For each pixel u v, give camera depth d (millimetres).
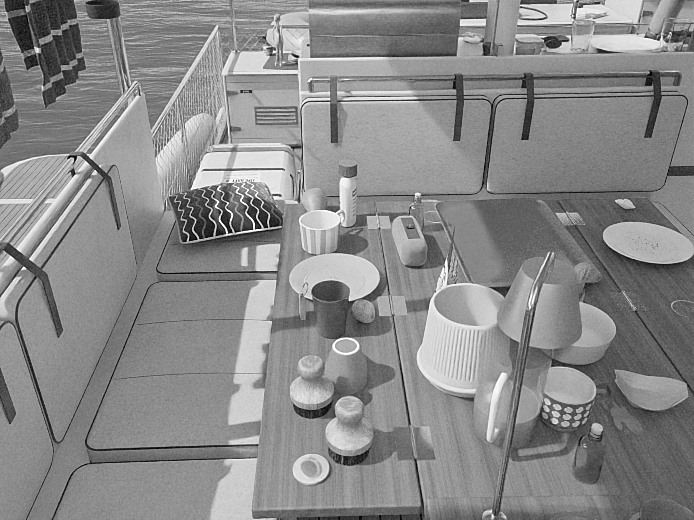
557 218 1679
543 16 3857
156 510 1269
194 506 1277
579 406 1036
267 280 1979
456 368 1113
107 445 1424
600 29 3752
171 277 2026
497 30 2378
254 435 1442
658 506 899
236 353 1668
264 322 1786
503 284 1448
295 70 3889
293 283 1428
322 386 1096
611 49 2559
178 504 1281
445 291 1178
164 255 2102
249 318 1797
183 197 2237
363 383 1161
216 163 3022
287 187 2836
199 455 1434
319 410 1099
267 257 2081
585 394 1098
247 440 1432
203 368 1616
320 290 1295
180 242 2050
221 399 1527
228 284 1954
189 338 1719
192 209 2142
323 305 1240
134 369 1626
